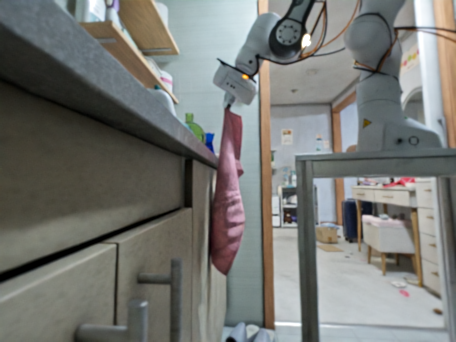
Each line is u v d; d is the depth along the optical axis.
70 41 0.124
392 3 0.682
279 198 4.537
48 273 0.140
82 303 0.163
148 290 0.275
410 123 0.656
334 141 4.709
